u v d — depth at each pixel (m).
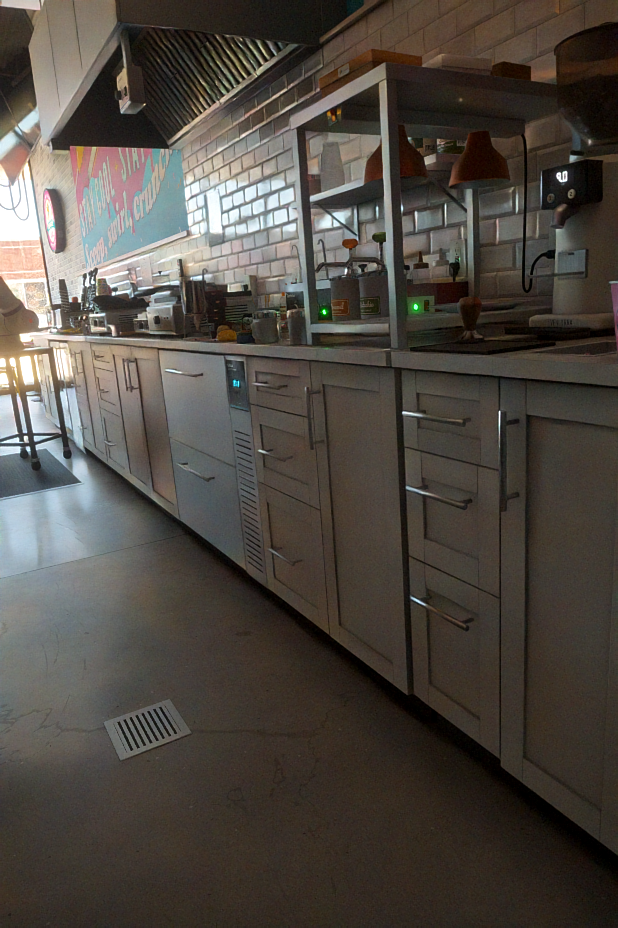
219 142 3.554
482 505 1.213
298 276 2.990
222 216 3.694
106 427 4.069
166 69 3.365
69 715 1.761
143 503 3.675
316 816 1.352
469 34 1.928
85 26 2.540
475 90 1.366
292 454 1.877
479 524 1.229
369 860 1.234
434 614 1.418
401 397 1.397
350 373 1.522
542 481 1.085
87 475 4.423
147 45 3.304
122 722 1.711
